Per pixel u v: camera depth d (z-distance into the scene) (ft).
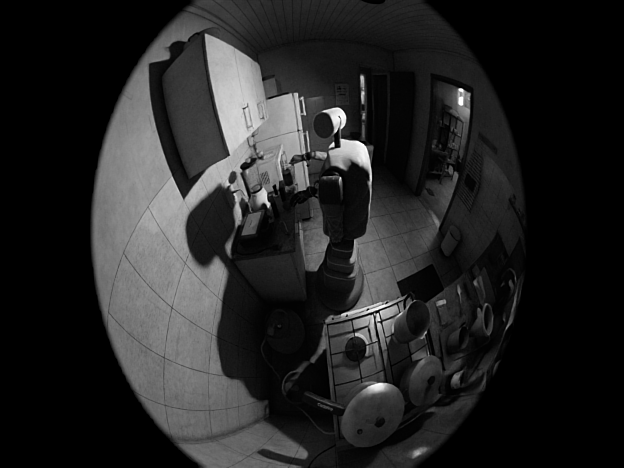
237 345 2.456
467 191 3.157
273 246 2.977
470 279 1.489
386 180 9.159
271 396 2.961
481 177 2.122
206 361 1.408
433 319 1.502
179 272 1.408
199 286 1.811
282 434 1.375
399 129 7.315
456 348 0.821
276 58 5.427
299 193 3.139
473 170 2.507
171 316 1.045
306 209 7.245
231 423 1.098
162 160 1.079
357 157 1.961
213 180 2.538
